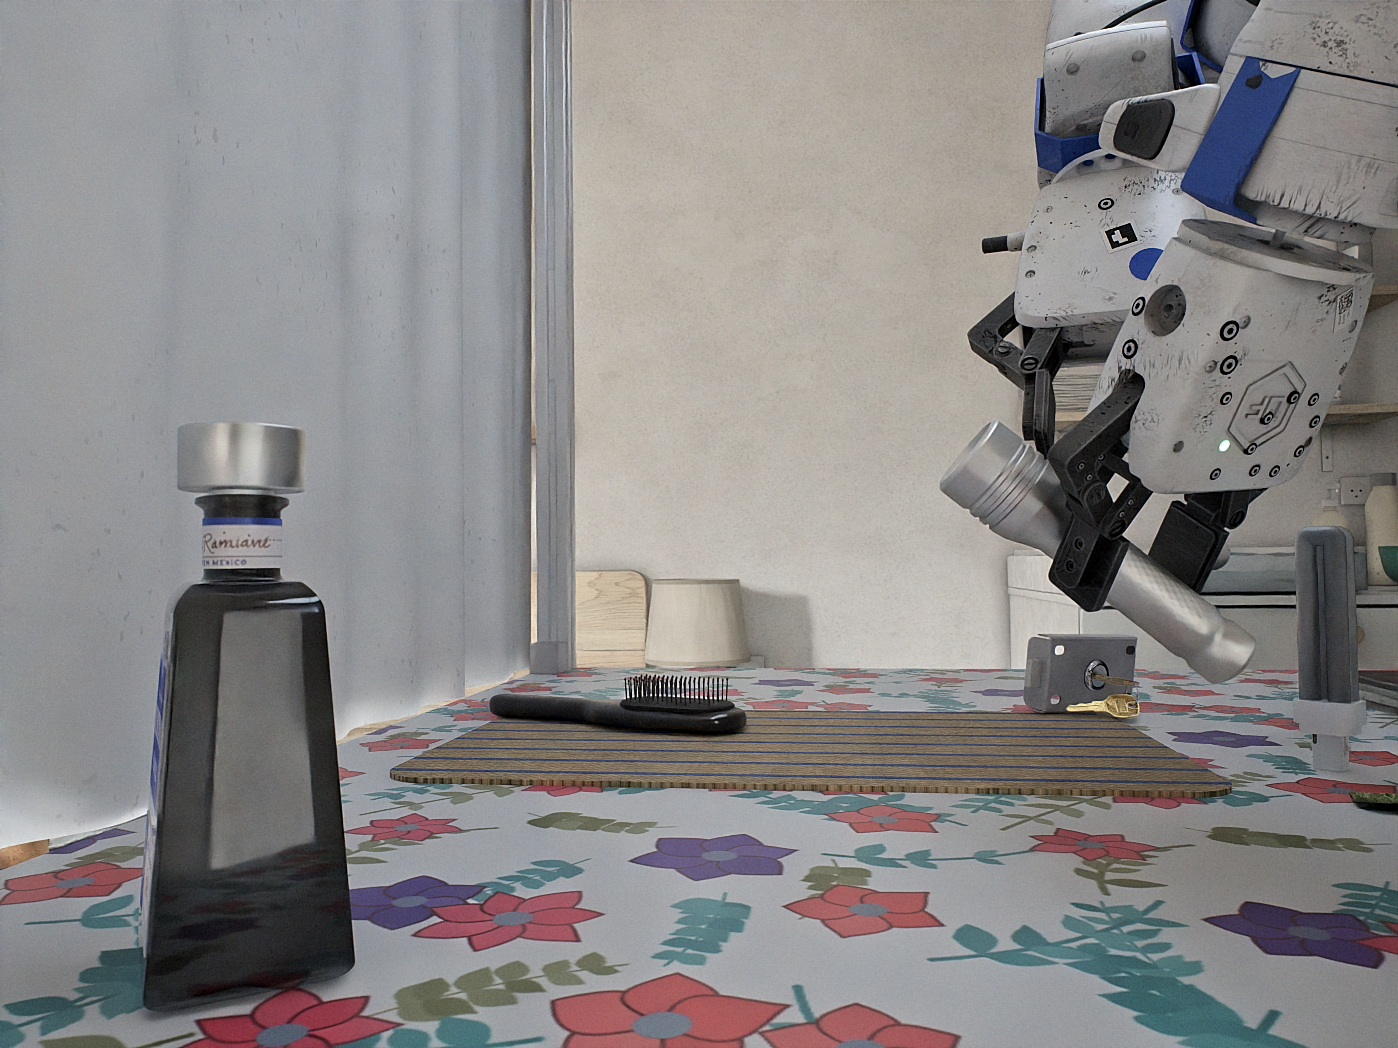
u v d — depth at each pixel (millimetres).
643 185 2668
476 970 336
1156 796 567
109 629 532
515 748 719
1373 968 330
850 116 2611
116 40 548
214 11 660
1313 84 367
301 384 739
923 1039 284
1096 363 583
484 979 329
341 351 807
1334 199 376
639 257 2663
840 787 590
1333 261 414
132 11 560
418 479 956
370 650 864
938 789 583
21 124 506
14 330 501
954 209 2573
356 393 854
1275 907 388
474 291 1128
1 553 492
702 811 547
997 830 502
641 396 2651
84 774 519
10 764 495
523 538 1293
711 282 2639
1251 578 1837
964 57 2582
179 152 618
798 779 607
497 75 1191
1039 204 597
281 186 722
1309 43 366
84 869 454
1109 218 567
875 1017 298
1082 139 585
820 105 2621
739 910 391
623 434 2653
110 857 472
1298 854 456
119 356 544
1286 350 419
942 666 2540
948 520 2549
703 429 2629
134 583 550
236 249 682
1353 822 509
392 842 492
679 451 2634
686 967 337
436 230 1007
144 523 559
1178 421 419
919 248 2580
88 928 380
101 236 536
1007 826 509
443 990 321
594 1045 283
